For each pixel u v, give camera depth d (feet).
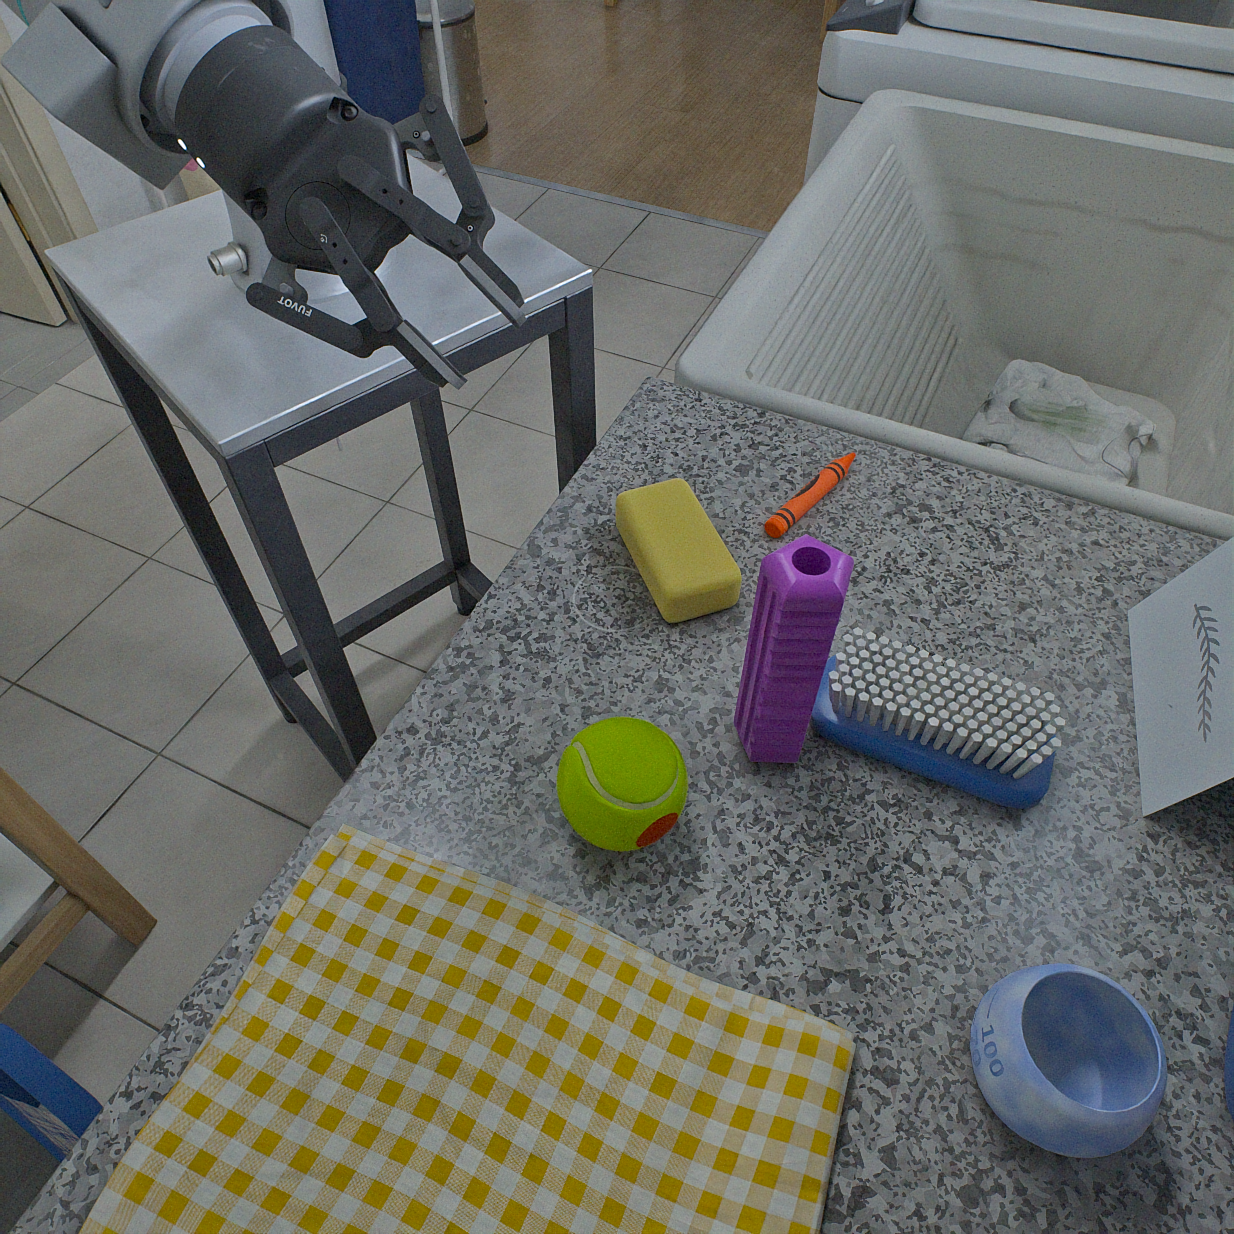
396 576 5.828
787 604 1.330
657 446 2.253
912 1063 1.372
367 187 1.423
